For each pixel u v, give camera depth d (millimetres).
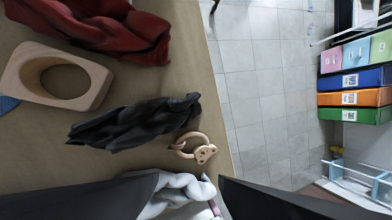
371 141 1496
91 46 140
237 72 1180
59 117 158
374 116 1161
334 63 1299
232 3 1064
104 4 123
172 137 207
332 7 1424
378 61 1056
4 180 151
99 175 182
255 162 1427
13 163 151
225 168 250
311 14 1346
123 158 189
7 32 134
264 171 1494
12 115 145
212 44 1066
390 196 1313
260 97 1307
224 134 237
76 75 157
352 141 1655
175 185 167
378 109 1146
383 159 1450
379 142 1440
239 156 1343
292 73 1392
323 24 1421
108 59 164
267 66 1274
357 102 1251
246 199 51
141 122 162
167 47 160
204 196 171
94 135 130
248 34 1155
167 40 151
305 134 1620
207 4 1004
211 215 252
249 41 1169
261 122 1364
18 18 113
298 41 1348
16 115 146
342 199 1521
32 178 159
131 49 142
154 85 186
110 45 132
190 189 177
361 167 1649
